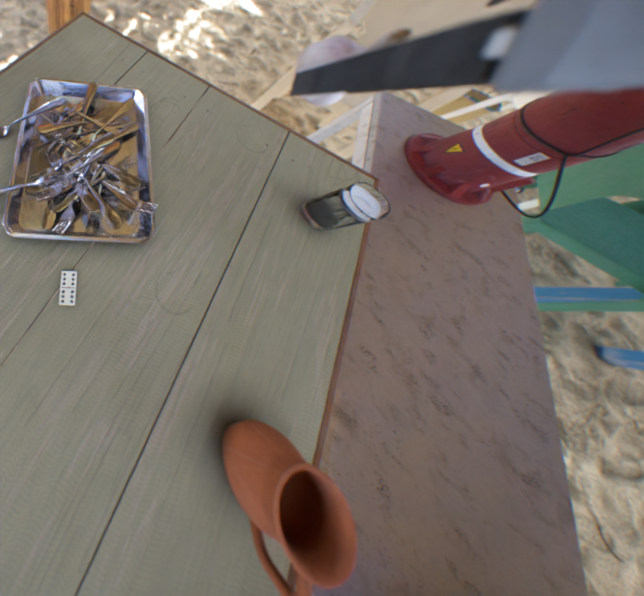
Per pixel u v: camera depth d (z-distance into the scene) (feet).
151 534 0.778
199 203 1.271
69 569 0.732
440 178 1.702
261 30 6.205
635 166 2.470
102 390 0.914
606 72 0.272
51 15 2.917
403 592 0.912
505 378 1.252
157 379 0.945
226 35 5.968
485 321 1.363
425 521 0.998
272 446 0.728
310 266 1.192
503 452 1.122
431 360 1.251
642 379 3.608
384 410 1.141
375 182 1.443
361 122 2.099
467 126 5.513
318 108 5.249
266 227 1.253
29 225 1.130
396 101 2.052
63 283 1.022
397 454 1.079
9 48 5.070
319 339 1.062
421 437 1.113
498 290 1.447
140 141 1.343
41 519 0.768
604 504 2.959
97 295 1.044
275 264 1.178
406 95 5.730
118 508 0.794
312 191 1.371
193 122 1.489
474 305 1.394
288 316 1.087
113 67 1.611
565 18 0.269
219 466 0.860
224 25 6.125
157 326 1.020
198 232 1.205
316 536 0.651
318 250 1.230
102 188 1.231
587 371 3.574
